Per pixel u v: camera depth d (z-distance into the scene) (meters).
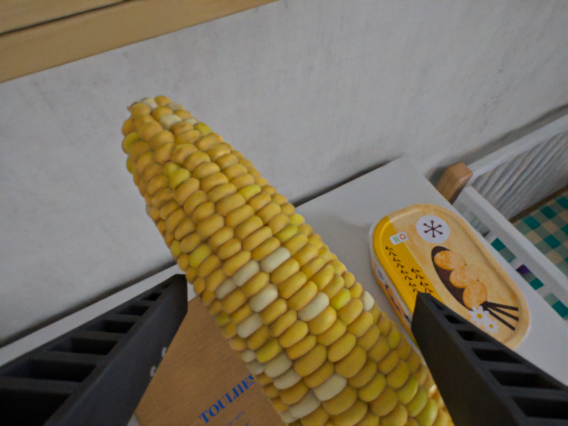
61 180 0.303
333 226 0.495
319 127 0.427
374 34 0.359
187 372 0.391
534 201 1.365
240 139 0.375
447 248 0.408
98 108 0.272
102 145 0.298
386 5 0.339
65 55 0.136
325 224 0.497
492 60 0.513
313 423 0.095
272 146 0.410
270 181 0.460
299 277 0.099
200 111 0.322
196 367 0.394
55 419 0.056
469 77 0.516
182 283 0.113
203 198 0.103
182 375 0.390
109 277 0.440
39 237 0.338
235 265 0.098
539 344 0.410
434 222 0.426
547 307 0.433
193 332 0.414
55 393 0.062
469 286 0.383
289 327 0.096
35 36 0.127
